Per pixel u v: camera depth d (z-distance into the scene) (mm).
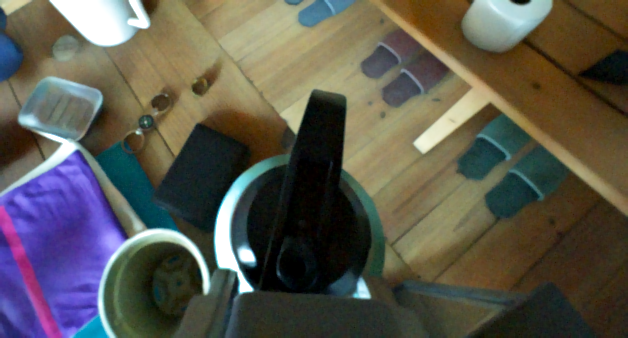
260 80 1220
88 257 388
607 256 911
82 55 523
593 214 954
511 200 975
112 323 301
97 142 461
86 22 470
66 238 399
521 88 657
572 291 886
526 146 1046
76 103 484
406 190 1024
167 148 449
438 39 717
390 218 996
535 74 666
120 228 391
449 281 919
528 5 617
